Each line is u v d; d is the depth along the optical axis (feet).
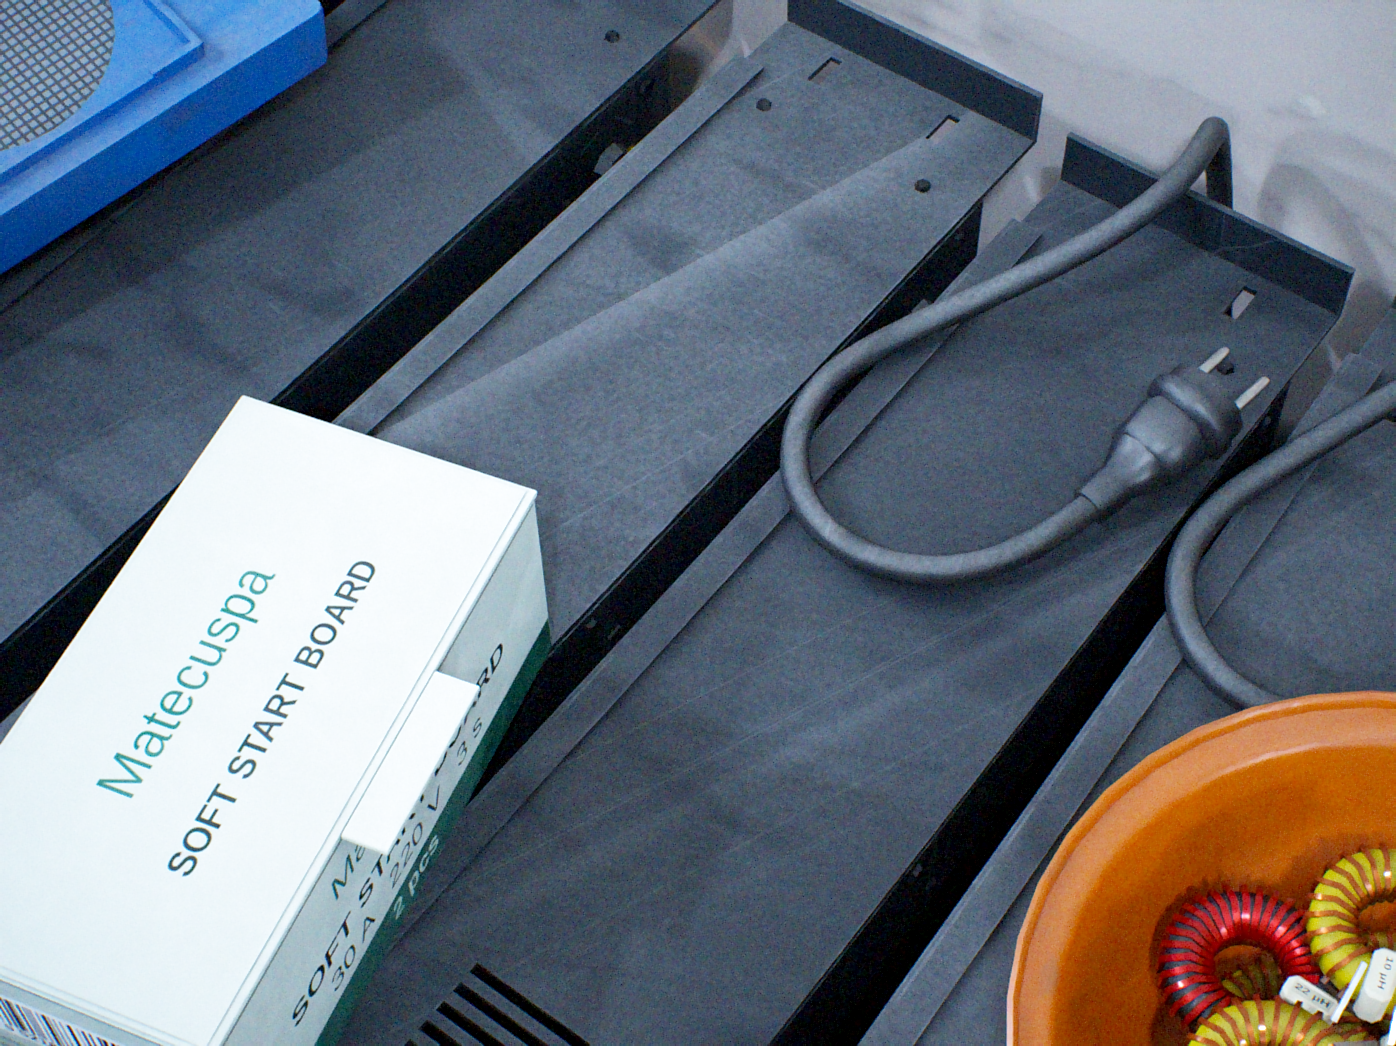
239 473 2.478
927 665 2.693
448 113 3.271
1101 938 2.274
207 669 2.325
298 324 3.030
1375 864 2.228
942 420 2.918
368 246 3.115
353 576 2.393
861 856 2.542
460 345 2.990
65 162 2.949
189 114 3.045
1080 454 2.882
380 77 3.318
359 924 2.349
